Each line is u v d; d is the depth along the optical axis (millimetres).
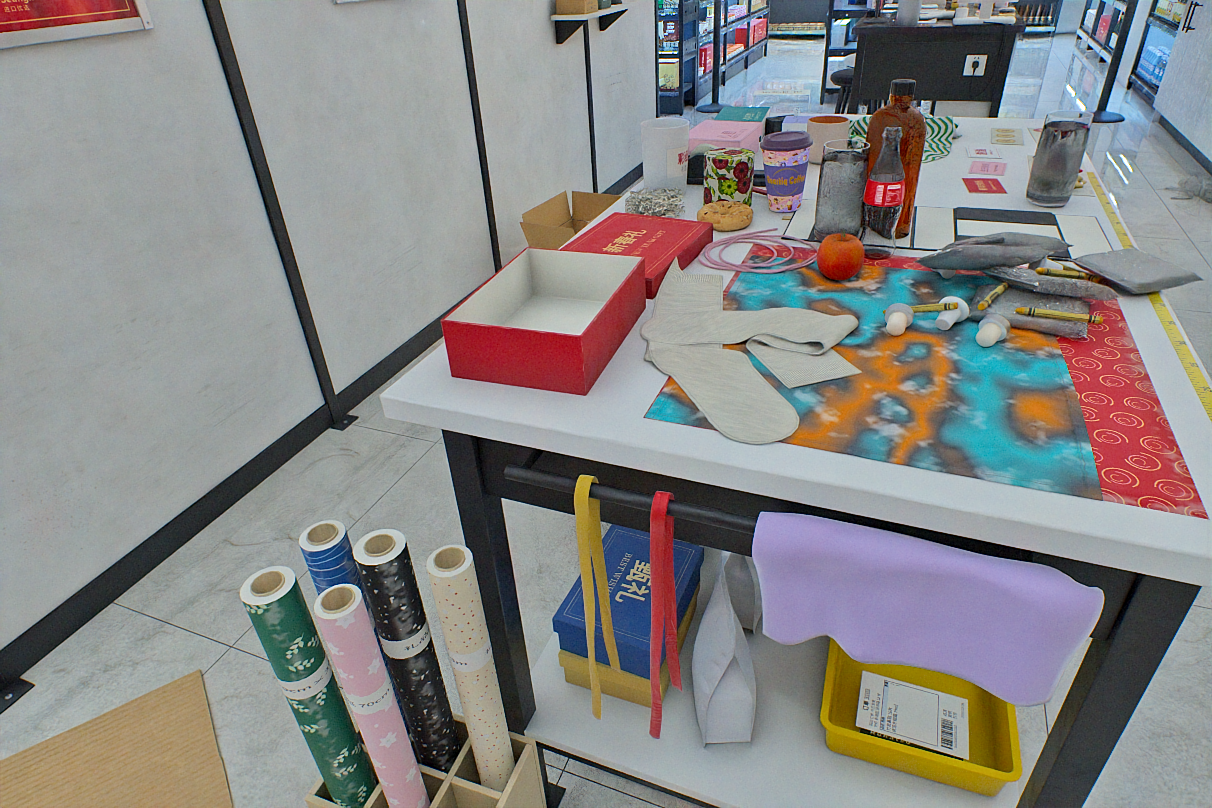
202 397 1857
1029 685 610
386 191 2382
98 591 1673
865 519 679
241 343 1943
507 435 734
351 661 739
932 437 660
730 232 1146
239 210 1870
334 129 2128
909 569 609
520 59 3021
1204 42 4269
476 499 867
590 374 756
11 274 1412
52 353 1505
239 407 1970
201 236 1781
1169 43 5828
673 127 1235
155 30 1596
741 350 816
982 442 650
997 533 579
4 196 1380
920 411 696
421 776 906
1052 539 564
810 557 638
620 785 1277
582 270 926
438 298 2751
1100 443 641
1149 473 604
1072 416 676
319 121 2070
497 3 2801
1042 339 802
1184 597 590
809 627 687
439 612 782
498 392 768
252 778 1323
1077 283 825
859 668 1162
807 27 9799
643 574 1167
